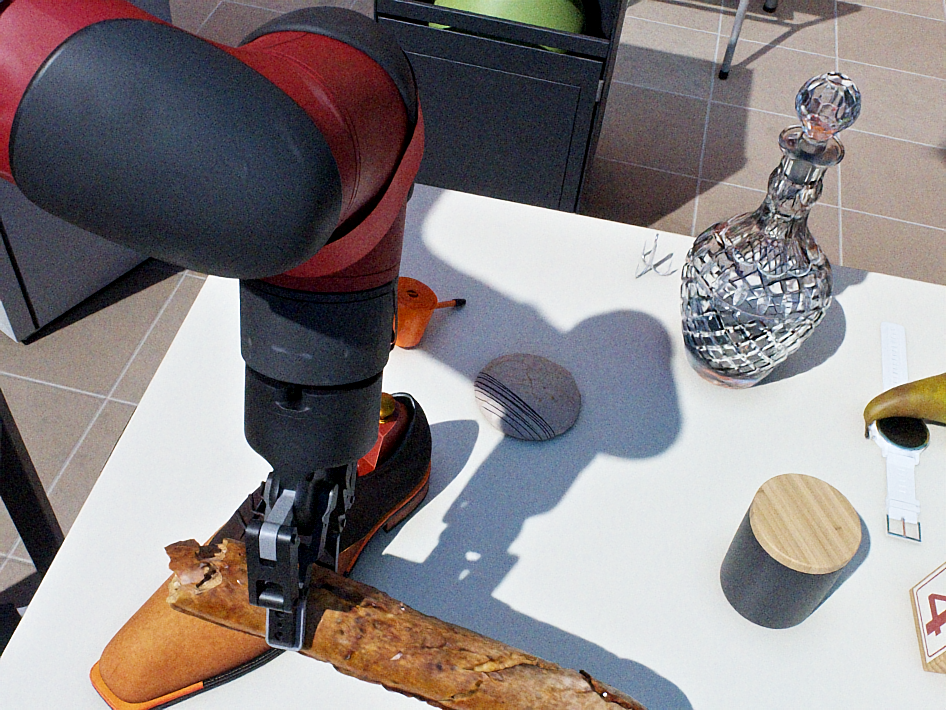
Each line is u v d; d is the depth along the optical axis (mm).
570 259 1040
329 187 372
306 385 550
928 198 2390
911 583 820
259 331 507
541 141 1854
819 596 747
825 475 885
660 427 904
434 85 1818
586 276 1025
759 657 765
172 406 871
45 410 1759
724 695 743
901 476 886
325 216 374
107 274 1932
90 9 339
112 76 334
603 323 984
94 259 1883
